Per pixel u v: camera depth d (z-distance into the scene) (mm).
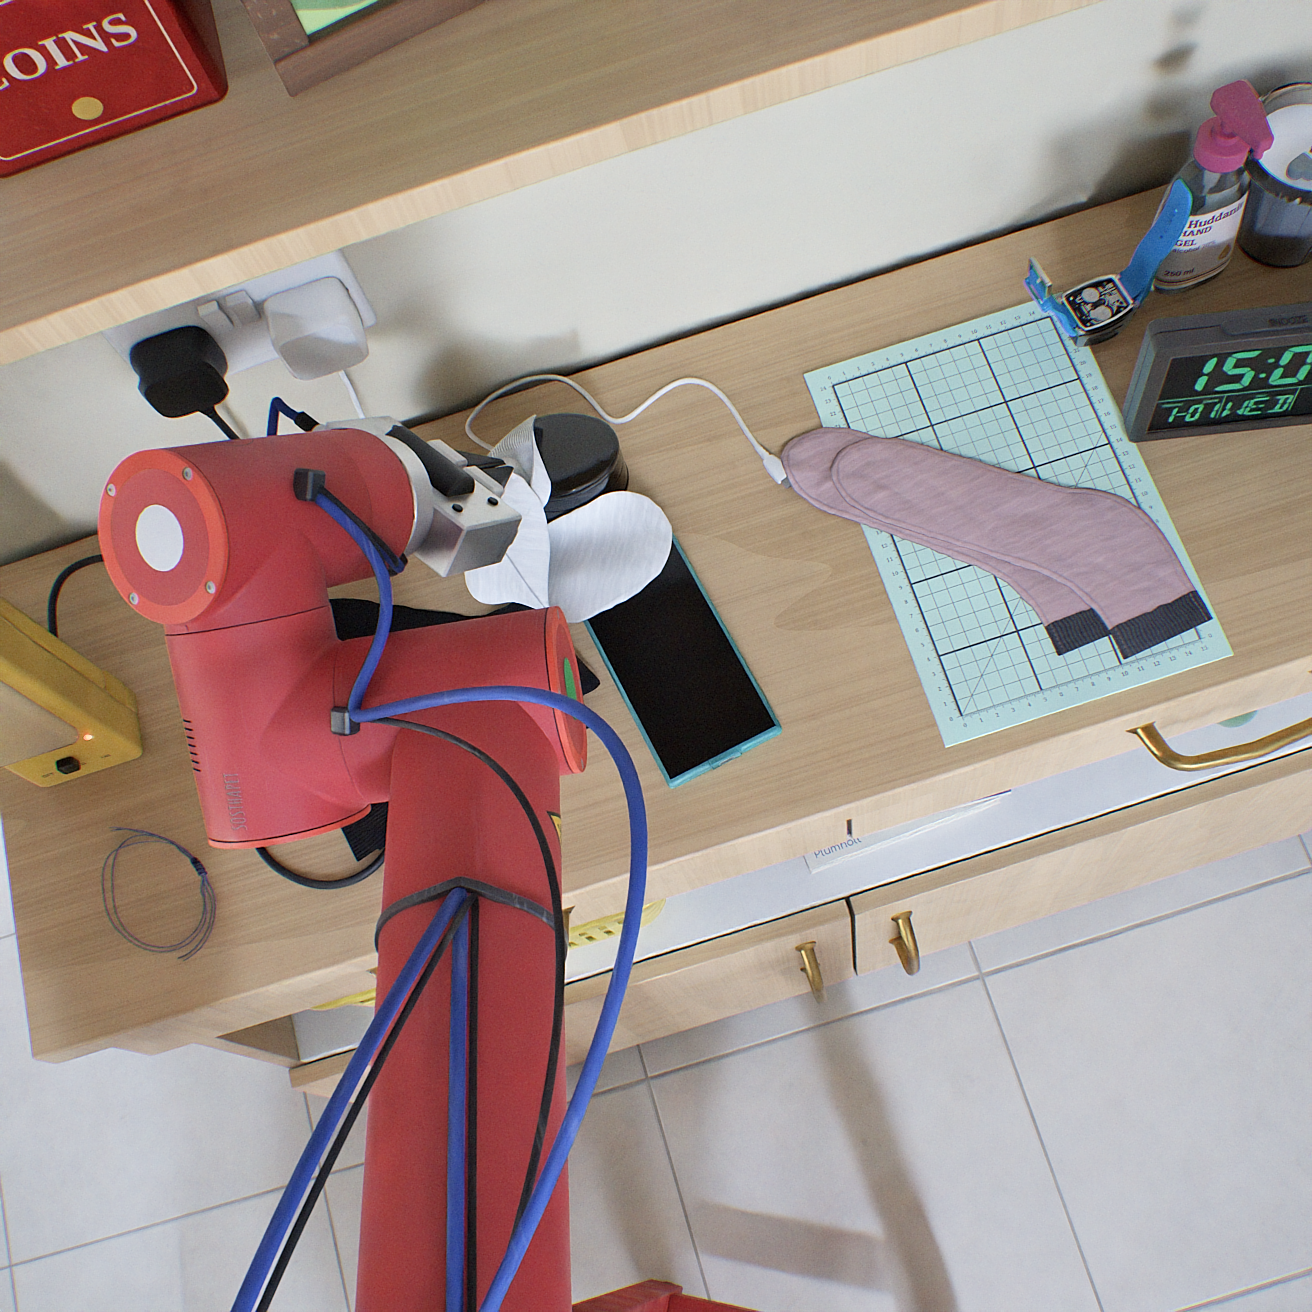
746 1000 1581
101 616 998
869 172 912
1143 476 920
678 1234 1638
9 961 1864
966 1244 1591
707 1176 1655
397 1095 538
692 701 905
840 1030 1688
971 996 1680
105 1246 1723
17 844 949
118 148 559
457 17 556
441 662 672
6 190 560
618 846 891
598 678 930
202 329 855
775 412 976
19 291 542
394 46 551
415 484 769
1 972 1860
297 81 546
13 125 538
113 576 682
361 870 909
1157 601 888
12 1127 1789
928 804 1012
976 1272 1579
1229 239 921
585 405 999
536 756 651
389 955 586
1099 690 878
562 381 1005
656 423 986
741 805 889
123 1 504
